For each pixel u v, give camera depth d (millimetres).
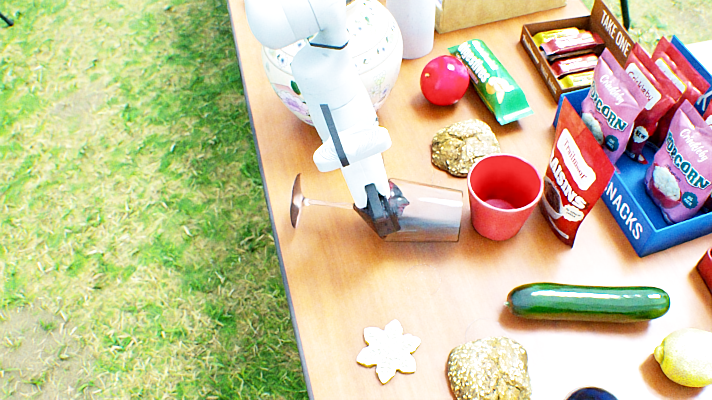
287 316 1641
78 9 2544
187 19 2447
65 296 1684
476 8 1142
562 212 833
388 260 871
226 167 1947
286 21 572
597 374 757
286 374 1544
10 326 1649
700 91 838
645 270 842
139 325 1627
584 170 771
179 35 2386
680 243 863
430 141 1001
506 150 984
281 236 903
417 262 867
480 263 862
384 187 750
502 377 724
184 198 1894
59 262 1771
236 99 2146
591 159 761
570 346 782
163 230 1810
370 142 662
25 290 1718
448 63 983
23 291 1716
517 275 848
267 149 1006
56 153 2037
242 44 1172
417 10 1033
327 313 826
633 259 854
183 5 2508
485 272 853
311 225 912
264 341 1600
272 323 1630
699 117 789
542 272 849
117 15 2496
